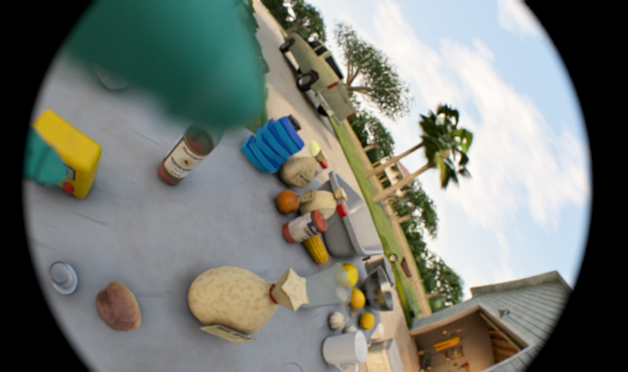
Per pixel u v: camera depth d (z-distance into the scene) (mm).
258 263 369
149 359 120
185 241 255
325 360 360
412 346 4449
